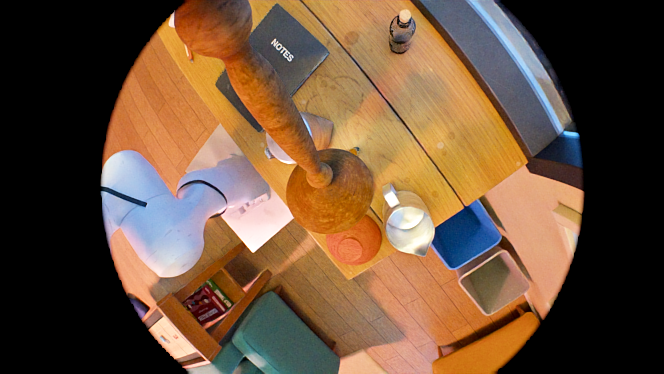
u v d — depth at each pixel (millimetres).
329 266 1541
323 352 1464
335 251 415
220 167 510
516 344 1064
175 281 1915
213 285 1341
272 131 62
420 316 1509
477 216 988
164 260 296
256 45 384
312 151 83
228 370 1001
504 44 301
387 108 382
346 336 1671
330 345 1727
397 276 1465
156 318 981
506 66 309
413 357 1613
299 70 382
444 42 340
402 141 390
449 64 347
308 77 392
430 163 390
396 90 372
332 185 123
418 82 363
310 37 365
